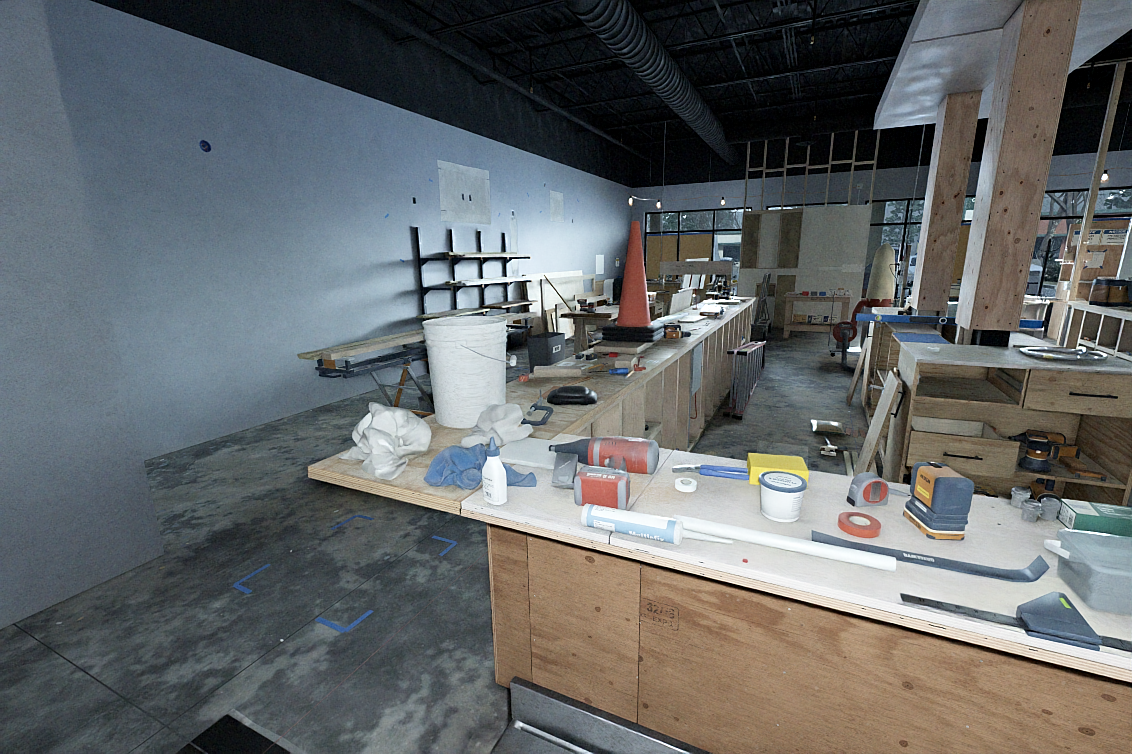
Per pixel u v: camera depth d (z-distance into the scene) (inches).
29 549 90.04
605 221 488.21
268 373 196.60
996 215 108.77
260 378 193.90
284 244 197.80
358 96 222.45
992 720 46.39
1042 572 35.59
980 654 45.64
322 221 211.93
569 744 44.19
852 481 48.33
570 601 64.82
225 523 121.95
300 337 207.56
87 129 142.42
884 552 40.04
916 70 137.95
